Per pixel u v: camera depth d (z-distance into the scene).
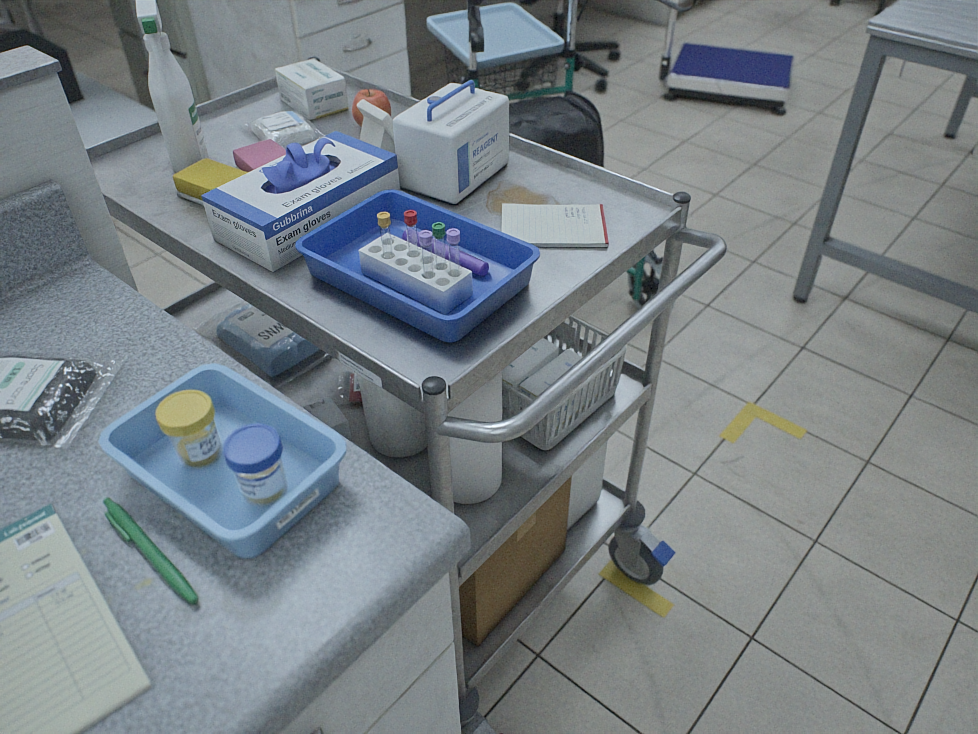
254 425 0.660
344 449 0.665
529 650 1.546
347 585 0.619
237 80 2.757
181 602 0.608
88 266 0.945
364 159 1.085
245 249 1.017
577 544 1.470
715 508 1.800
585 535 1.485
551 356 1.300
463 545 0.670
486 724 1.288
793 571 1.675
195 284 2.450
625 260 1.017
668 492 1.835
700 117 3.323
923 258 2.542
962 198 2.823
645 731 1.427
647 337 2.252
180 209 1.120
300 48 2.438
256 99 1.398
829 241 2.216
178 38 2.823
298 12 2.373
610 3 4.270
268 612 0.602
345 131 1.301
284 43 2.473
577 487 1.413
